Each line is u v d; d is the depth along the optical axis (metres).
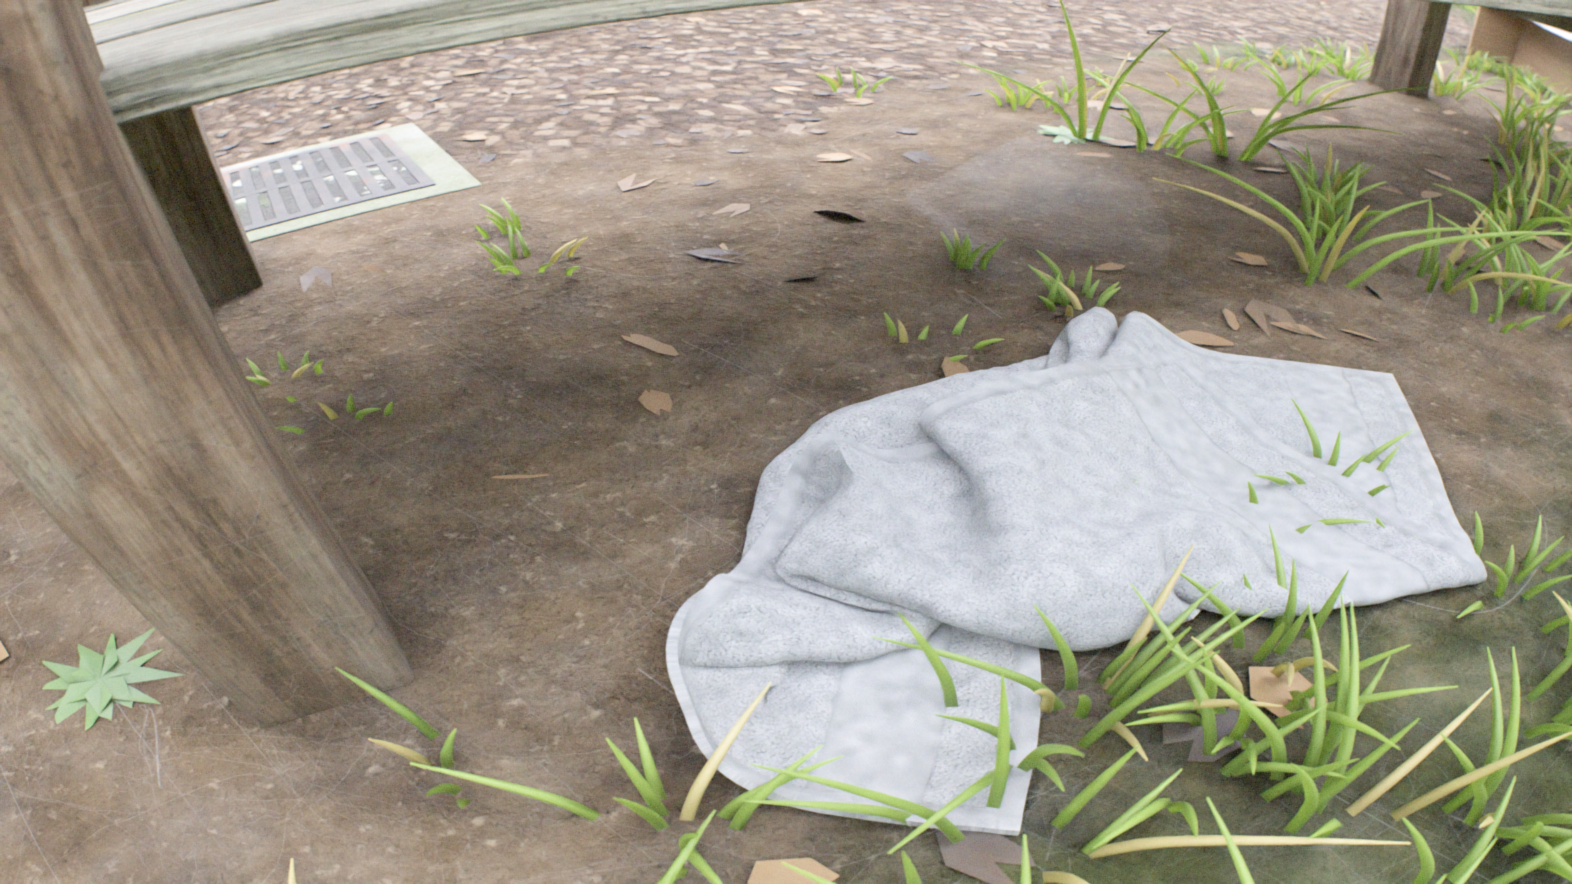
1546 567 0.402
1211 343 0.574
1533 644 0.366
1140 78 1.119
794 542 0.393
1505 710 0.339
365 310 0.641
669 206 0.763
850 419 0.459
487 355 0.584
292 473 0.327
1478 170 0.886
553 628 0.405
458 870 0.309
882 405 0.462
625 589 0.423
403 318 0.629
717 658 0.365
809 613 0.375
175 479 0.260
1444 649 0.370
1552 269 0.681
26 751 0.342
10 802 0.319
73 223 0.193
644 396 0.541
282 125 1.079
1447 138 0.980
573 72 1.172
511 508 0.468
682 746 0.355
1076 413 0.451
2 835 0.305
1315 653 0.312
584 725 0.363
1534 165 0.739
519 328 0.610
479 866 0.311
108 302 0.212
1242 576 0.385
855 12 1.480
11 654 0.387
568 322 0.613
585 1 0.252
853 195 0.773
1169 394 0.490
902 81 1.077
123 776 0.335
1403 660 0.367
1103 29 1.396
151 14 0.326
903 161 0.840
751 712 0.333
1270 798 0.316
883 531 0.384
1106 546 0.372
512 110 1.032
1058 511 0.387
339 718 0.365
